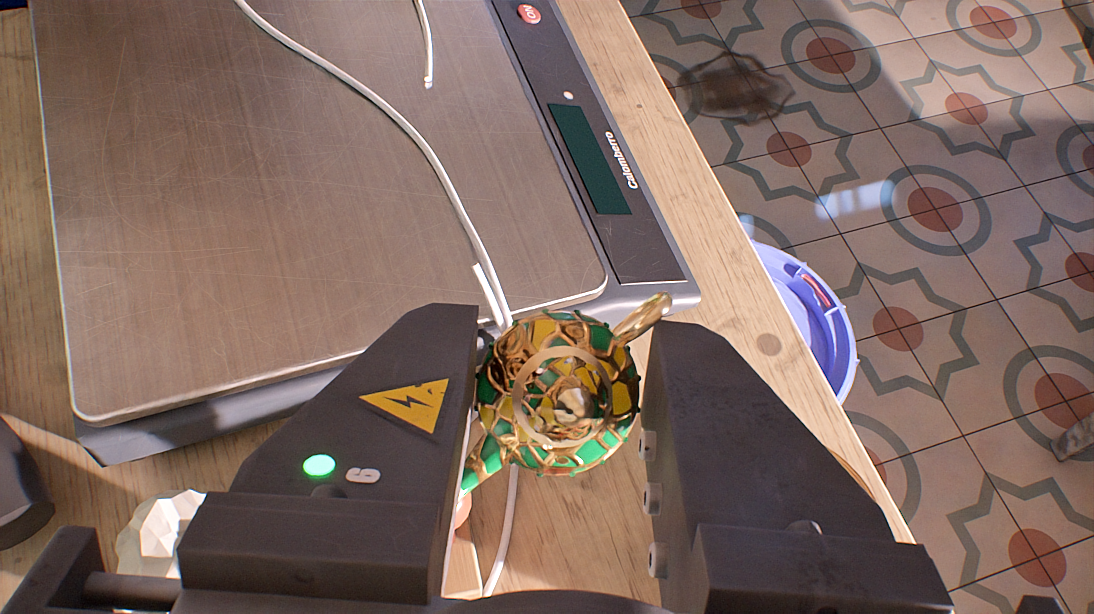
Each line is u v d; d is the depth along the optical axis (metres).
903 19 1.918
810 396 0.503
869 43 1.870
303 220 0.466
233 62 0.516
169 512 0.394
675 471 0.159
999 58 1.883
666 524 0.164
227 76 0.510
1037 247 1.634
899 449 1.403
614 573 0.443
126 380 0.412
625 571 0.444
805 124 1.737
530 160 0.500
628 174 0.541
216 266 0.447
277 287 0.444
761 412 0.174
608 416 0.202
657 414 0.185
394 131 0.501
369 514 0.132
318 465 0.150
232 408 0.430
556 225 0.479
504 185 0.489
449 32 0.544
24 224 0.513
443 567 0.155
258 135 0.491
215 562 0.124
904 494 1.366
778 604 0.126
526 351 0.199
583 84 0.576
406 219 0.472
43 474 0.442
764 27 1.865
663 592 0.161
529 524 0.452
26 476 0.401
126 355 0.418
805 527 0.138
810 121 1.742
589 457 0.204
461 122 0.509
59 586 0.124
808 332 1.214
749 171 1.663
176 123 0.490
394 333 0.188
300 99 0.507
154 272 0.442
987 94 1.825
